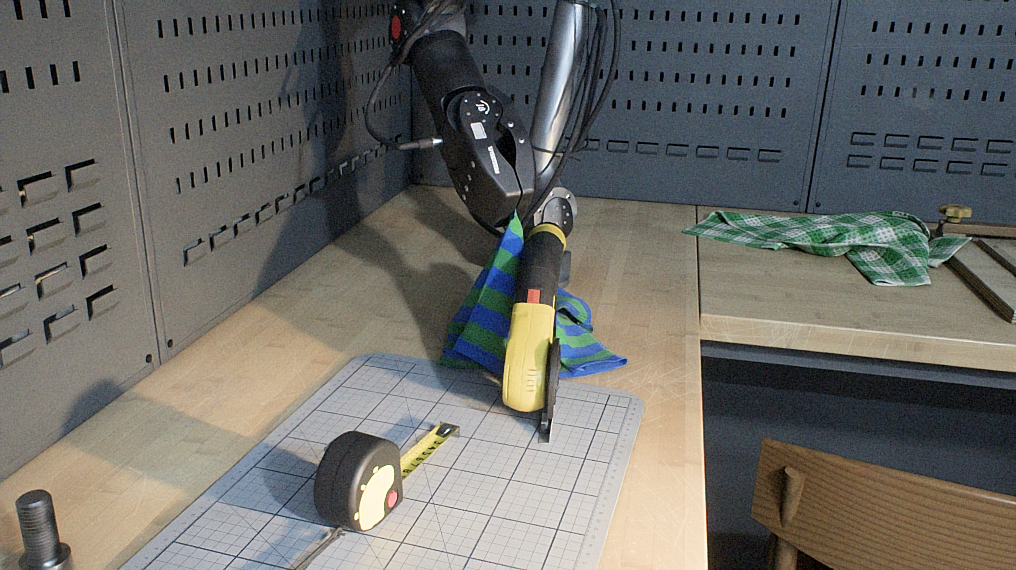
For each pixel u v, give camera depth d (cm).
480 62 149.2
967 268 114.4
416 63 88.5
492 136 81.7
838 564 95.4
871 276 113.3
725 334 101.2
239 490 63.8
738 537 178.4
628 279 111.9
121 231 75.6
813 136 141.5
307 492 63.8
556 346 70.4
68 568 53.7
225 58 90.0
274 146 103.0
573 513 62.1
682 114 144.9
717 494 175.9
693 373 85.5
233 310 96.9
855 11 133.8
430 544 58.3
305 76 109.7
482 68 149.5
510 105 84.1
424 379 82.1
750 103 141.9
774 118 141.9
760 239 129.8
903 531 89.8
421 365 85.0
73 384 71.3
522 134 82.6
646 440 72.8
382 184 143.3
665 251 124.0
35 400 67.1
